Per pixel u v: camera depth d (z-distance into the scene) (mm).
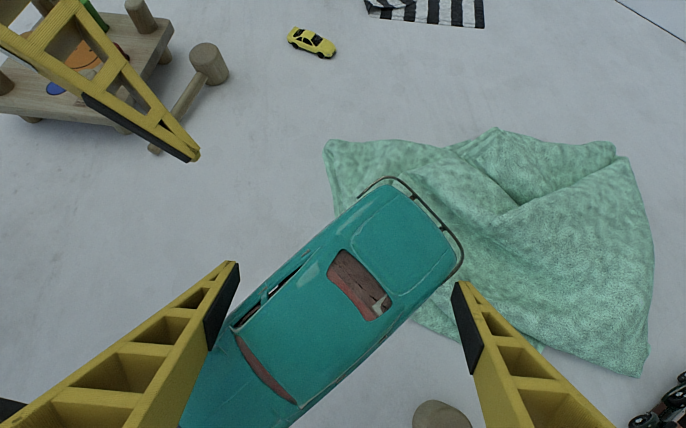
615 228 333
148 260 365
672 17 521
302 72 489
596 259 319
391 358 325
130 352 88
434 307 333
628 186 368
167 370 84
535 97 472
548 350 329
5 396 308
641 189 408
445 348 329
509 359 102
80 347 327
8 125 443
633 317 303
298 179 411
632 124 452
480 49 513
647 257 325
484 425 301
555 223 318
